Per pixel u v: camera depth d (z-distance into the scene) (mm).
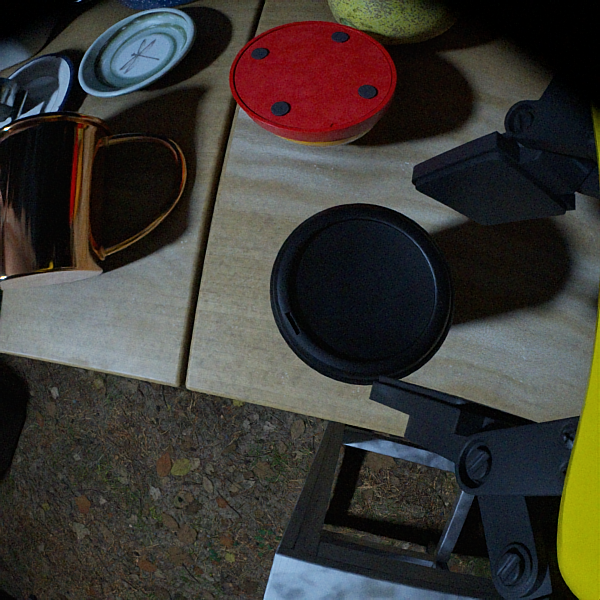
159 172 237
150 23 193
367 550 1025
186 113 222
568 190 67
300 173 219
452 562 1120
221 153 228
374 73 144
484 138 69
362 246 127
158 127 229
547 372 210
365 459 1117
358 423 246
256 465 1195
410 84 184
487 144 68
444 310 124
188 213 240
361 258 128
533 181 71
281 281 133
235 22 194
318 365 143
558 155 60
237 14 191
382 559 441
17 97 216
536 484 58
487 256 204
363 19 141
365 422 245
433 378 229
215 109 218
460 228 204
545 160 62
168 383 269
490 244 202
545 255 193
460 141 189
